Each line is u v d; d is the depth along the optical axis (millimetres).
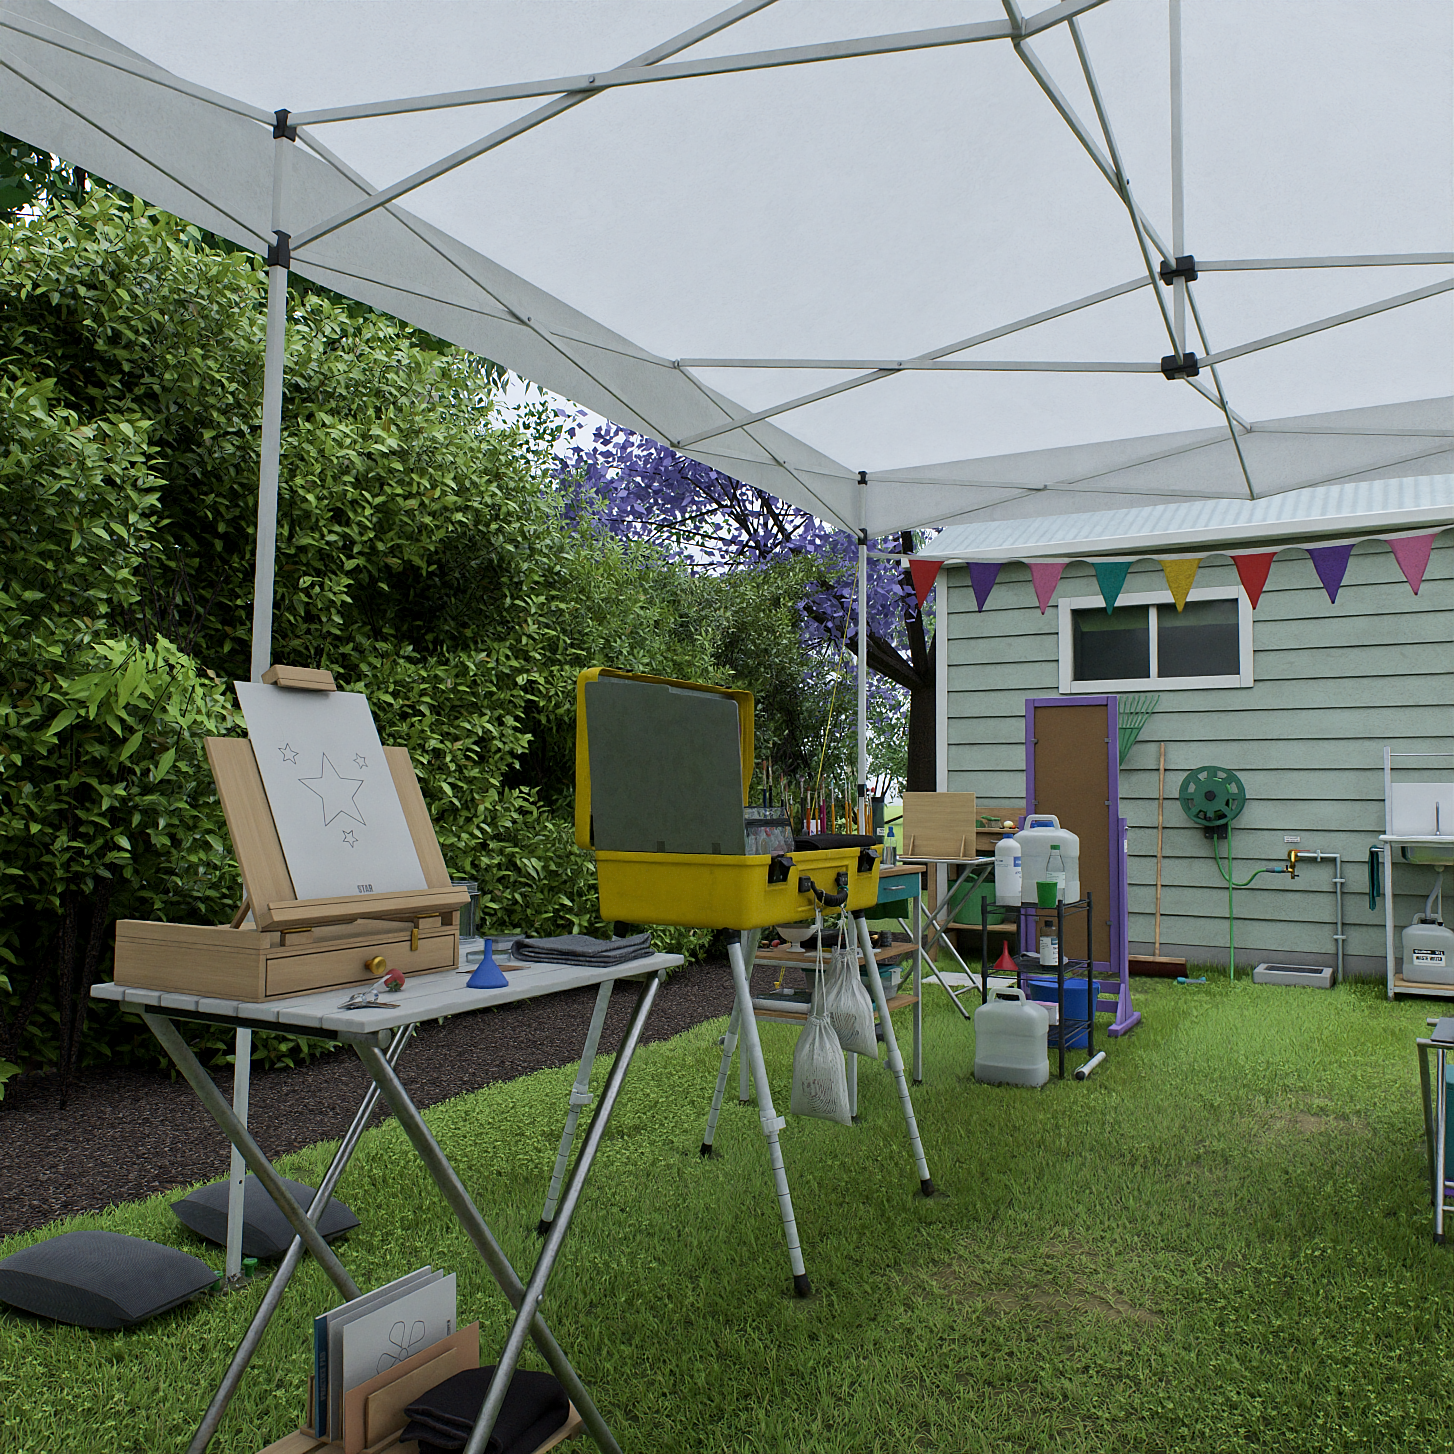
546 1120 3571
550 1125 3555
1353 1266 2570
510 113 2648
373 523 4805
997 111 3314
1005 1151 3392
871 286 3829
